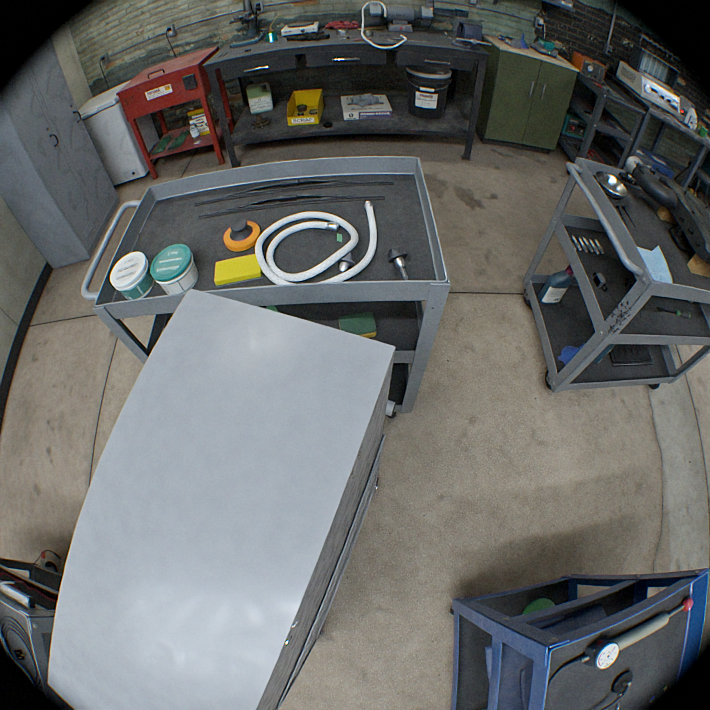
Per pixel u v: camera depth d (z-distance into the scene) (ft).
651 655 1.238
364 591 3.925
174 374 1.240
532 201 6.809
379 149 7.612
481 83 5.548
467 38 4.519
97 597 0.870
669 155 7.522
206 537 0.997
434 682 3.297
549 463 4.505
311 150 7.676
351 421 1.153
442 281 2.320
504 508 4.292
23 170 3.925
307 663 3.486
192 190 3.155
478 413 4.867
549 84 5.711
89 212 6.214
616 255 3.922
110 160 6.873
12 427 4.851
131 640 0.811
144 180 7.746
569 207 6.790
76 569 0.907
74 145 5.023
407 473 4.560
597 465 4.427
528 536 4.100
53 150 4.398
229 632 0.862
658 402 4.764
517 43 5.117
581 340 4.806
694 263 2.588
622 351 4.645
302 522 1.021
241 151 7.874
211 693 0.751
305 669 3.444
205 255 2.751
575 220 4.035
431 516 4.309
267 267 2.541
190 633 0.851
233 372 1.237
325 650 3.574
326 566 1.349
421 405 4.946
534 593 3.386
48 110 3.745
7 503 4.172
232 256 2.726
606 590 2.146
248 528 1.013
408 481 4.515
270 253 2.651
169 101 5.753
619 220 2.705
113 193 7.025
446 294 2.413
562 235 3.916
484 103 6.966
